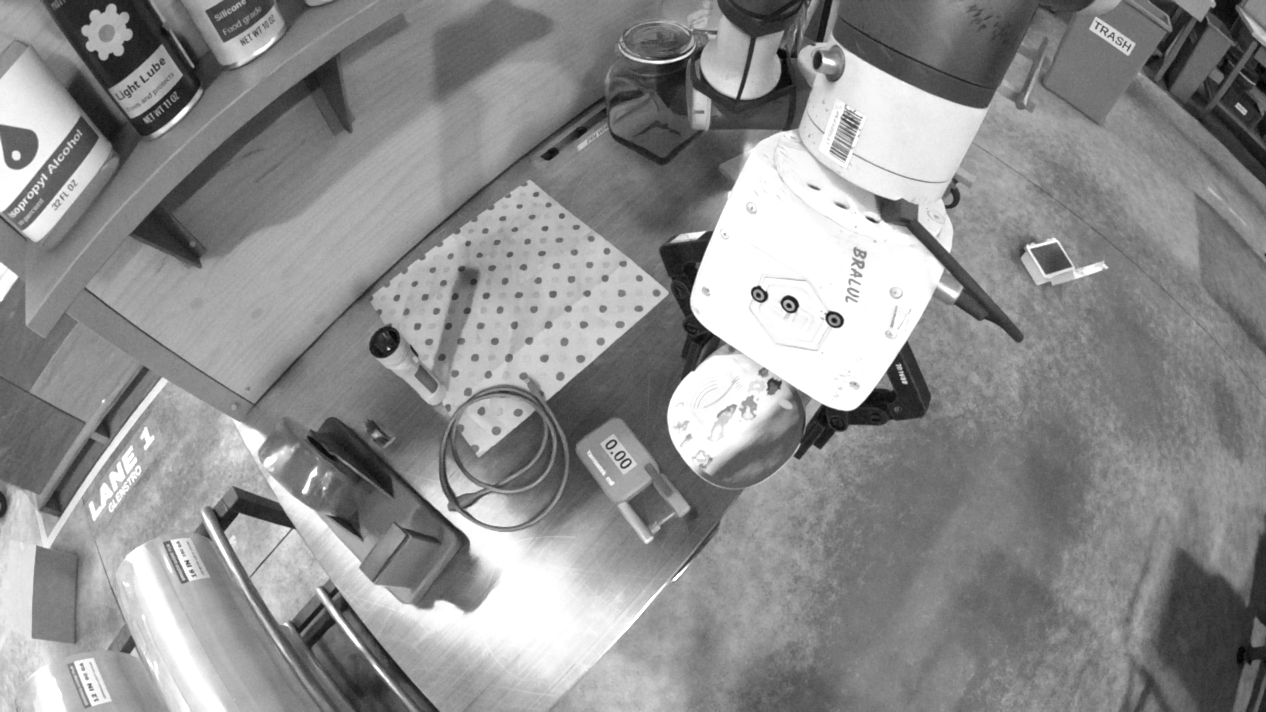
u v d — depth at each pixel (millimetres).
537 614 492
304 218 529
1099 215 1765
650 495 544
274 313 564
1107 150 1970
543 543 525
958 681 1078
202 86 288
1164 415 1342
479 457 570
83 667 355
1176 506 1188
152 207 262
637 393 596
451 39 540
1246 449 1221
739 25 407
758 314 235
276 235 509
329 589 1043
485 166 725
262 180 455
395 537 431
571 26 672
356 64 465
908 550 1259
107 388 1430
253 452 578
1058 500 1268
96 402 1402
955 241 1707
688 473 553
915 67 130
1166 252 1671
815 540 1294
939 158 150
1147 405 1367
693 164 752
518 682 460
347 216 581
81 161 224
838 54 149
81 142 219
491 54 601
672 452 564
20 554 1022
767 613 1218
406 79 529
